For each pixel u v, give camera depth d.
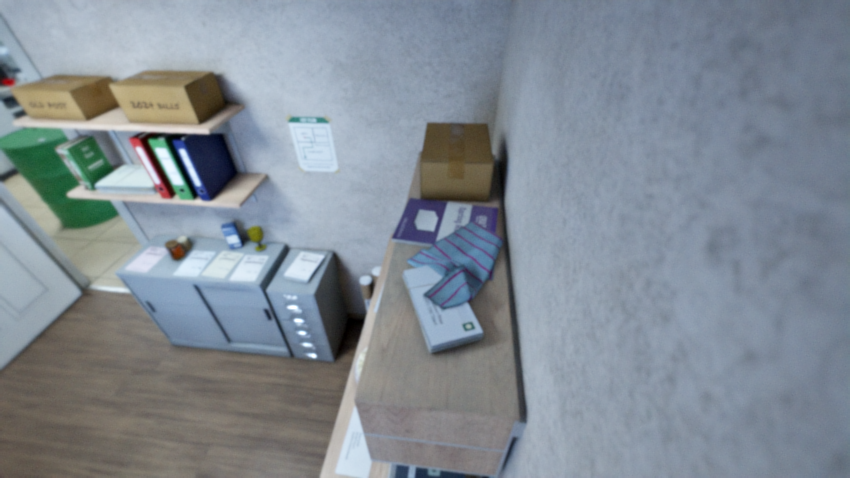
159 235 2.353
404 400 0.647
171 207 2.213
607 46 0.381
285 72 1.601
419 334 0.756
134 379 2.362
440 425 0.679
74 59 1.679
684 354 0.224
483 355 0.716
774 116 0.171
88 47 1.634
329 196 2.014
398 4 1.383
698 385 0.210
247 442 2.054
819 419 0.141
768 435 0.163
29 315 2.571
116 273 2.086
